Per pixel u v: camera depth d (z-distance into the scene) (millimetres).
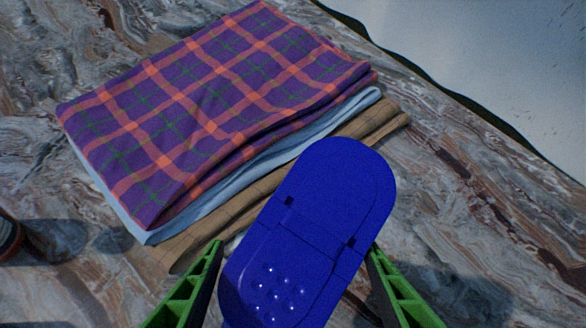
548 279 388
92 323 369
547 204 431
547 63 409
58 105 472
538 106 443
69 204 434
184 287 141
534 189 441
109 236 414
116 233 416
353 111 474
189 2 619
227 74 497
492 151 468
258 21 562
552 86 417
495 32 430
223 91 479
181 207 395
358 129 458
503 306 375
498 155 465
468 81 495
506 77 455
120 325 368
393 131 484
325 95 461
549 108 431
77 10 609
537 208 429
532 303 376
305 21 594
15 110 504
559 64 400
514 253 402
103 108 472
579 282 387
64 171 456
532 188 442
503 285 385
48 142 478
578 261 398
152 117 457
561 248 405
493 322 368
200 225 406
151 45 567
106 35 579
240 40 539
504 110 483
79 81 531
